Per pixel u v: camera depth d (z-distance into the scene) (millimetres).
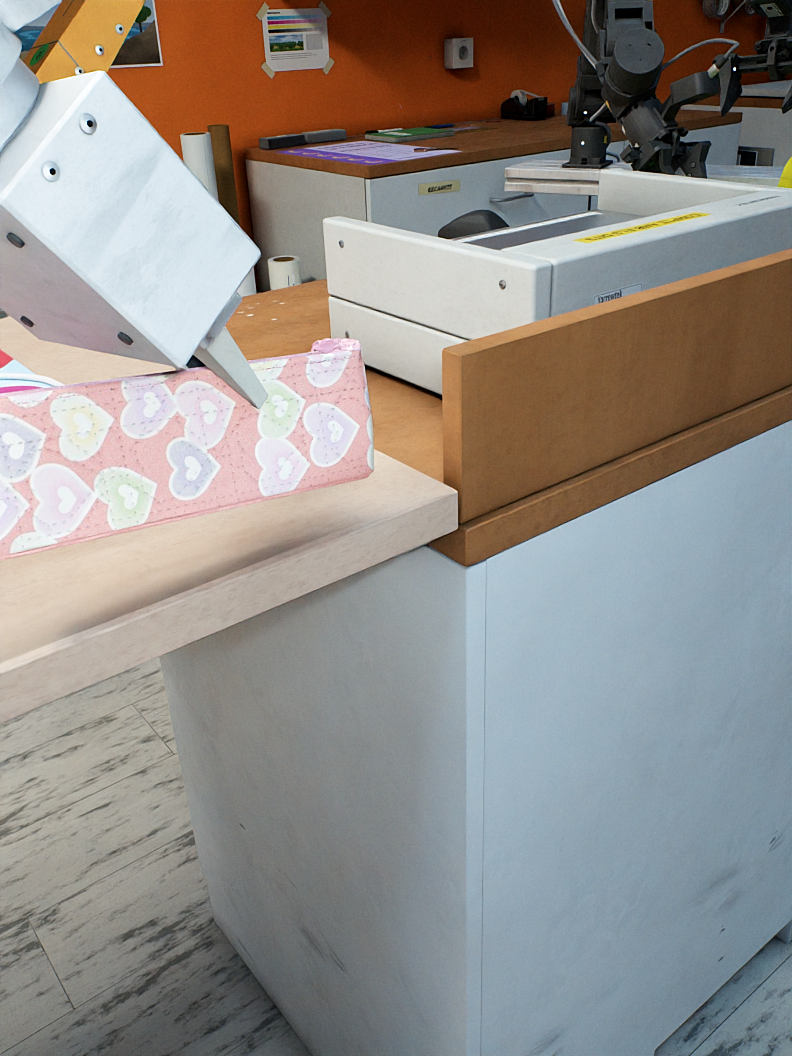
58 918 1437
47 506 388
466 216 1148
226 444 435
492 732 672
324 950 1050
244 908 1261
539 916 821
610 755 795
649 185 958
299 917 1083
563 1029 944
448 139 2595
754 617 871
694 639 813
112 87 309
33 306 385
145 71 2368
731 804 1004
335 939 1008
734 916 1141
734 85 1302
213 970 1347
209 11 2412
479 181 2396
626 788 836
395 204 2262
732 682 893
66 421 392
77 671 438
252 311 1031
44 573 487
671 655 797
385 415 745
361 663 745
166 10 2346
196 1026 1273
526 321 654
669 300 626
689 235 723
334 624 761
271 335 949
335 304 840
